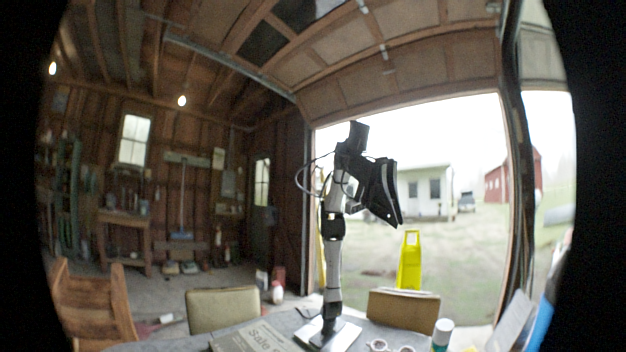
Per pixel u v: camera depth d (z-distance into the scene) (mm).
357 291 2405
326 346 491
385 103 1749
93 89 1056
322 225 624
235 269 3006
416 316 541
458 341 781
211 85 2853
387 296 665
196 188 2967
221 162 3420
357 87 1824
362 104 1918
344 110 2091
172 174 2646
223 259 3290
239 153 3786
